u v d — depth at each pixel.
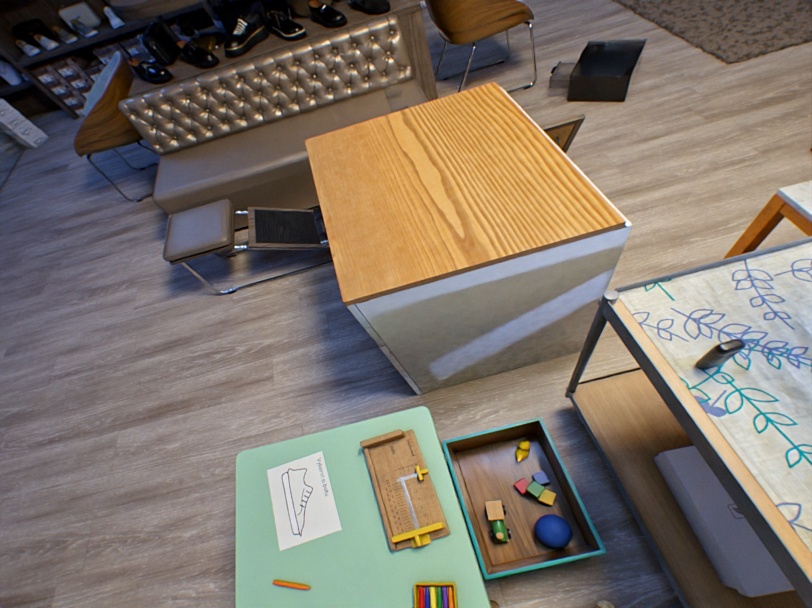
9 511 1.605
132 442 1.668
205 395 1.725
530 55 2.746
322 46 1.919
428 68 2.239
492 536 1.187
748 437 0.555
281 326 1.853
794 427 0.551
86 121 2.178
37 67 3.437
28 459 1.727
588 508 1.210
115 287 2.260
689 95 2.175
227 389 1.719
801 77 2.074
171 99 1.990
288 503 0.958
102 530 1.482
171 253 1.729
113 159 3.155
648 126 2.103
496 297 0.991
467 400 1.475
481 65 2.805
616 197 1.876
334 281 1.943
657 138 2.040
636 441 1.109
